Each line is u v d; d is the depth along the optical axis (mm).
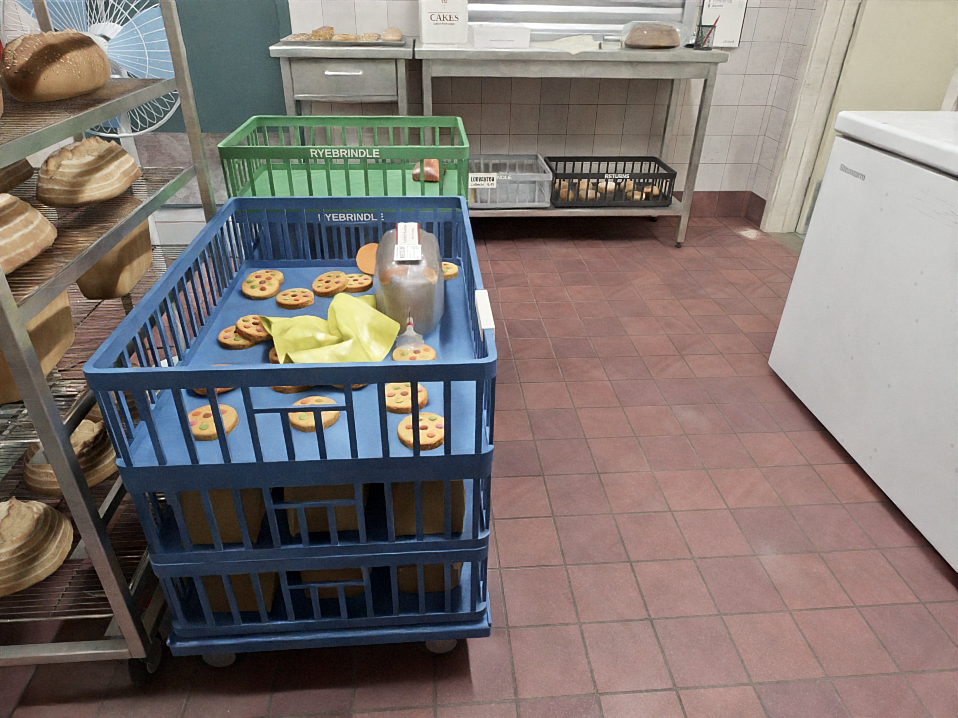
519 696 1174
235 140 1610
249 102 3318
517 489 1653
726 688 1195
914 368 1497
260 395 1068
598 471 1720
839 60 2997
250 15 3116
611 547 1489
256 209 1558
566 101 3250
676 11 3012
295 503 944
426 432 963
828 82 3033
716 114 3346
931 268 1439
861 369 1681
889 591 1395
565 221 3517
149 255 1381
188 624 1089
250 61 3220
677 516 1580
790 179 3280
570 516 1573
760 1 3085
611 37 2973
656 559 1461
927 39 2938
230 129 3378
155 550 968
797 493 1660
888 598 1379
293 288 1438
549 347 2300
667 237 3326
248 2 3088
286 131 3407
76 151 1166
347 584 1039
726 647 1270
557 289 2736
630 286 2778
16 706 1140
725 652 1260
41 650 1067
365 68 2657
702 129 2900
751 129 3402
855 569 1447
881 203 1592
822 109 3109
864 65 2975
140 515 954
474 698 1169
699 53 2704
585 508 1598
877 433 1627
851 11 2891
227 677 1195
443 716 1140
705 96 2826
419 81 3144
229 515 1013
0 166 778
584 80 3205
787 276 2907
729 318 2528
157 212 3501
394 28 2856
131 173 1249
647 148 3408
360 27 3002
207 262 1264
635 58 2693
